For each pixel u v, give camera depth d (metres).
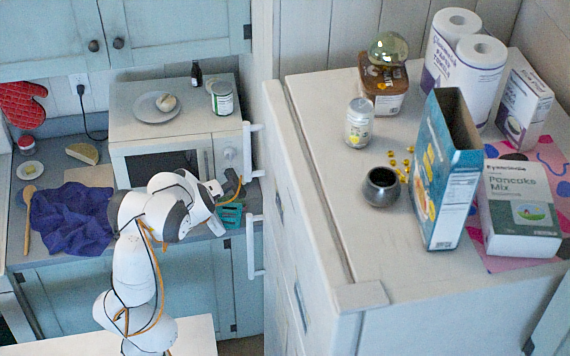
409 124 1.699
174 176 1.846
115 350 2.217
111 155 2.323
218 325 2.943
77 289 2.549
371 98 1.665
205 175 2.469
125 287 1.764
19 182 2.551
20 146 2.609
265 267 2.366
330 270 1.402
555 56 1.804
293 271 1.757
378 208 1.512
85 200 2.463
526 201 1.435
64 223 2.412
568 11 1.718
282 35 1.828
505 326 1.516
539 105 1.530
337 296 1.341
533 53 1.906
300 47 1.870
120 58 2.151
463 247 1.442
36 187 2.517
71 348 2.220
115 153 2.319
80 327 2.732
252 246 2.252
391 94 1.644
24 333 2.559
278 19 1.789
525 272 1.401
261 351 3.102
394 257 1.422
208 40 2.173
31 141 2.616
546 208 1.423
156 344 1.842
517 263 1.414
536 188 1.461
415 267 1.406
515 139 1.630
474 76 1.533
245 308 2.880
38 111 2.484
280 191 1.772
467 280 1.385
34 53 2.082
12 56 2.073
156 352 1.979
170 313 2.797
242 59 2.525
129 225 1.752
